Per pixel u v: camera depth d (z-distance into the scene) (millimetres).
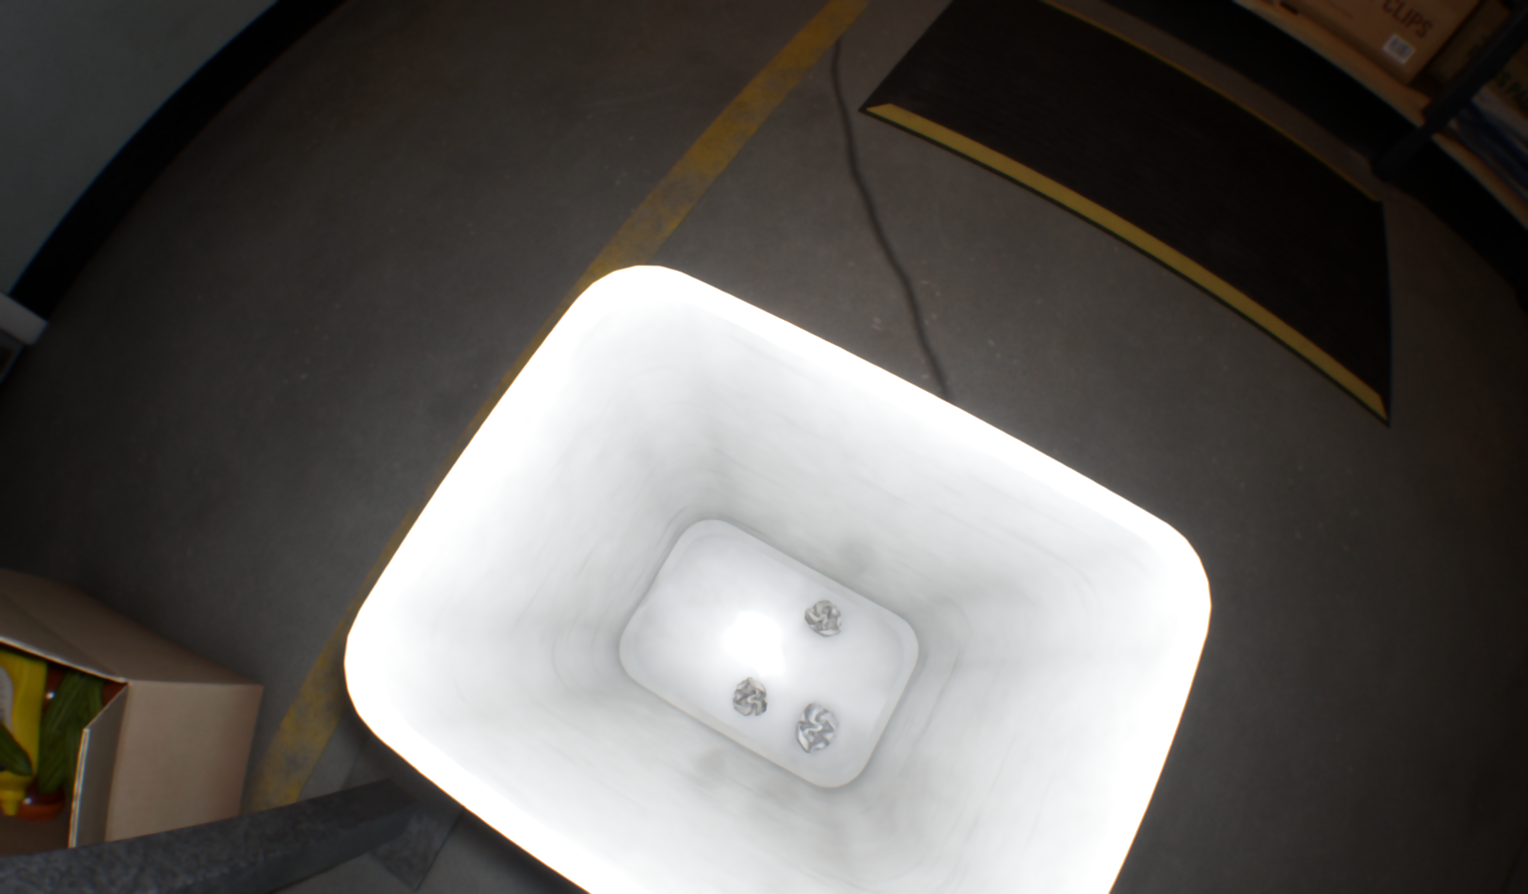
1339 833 453
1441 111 615
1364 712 498
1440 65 697
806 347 256
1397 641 524
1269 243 709
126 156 693
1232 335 660
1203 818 474
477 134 758
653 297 268
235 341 648
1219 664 526
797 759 500
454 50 833
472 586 269
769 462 380
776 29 837
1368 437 616
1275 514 581
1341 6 664
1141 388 631
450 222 703
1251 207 730
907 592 462
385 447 600
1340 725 496
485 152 745
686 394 349
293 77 837
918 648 526
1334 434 616
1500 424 630
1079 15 885
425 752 199
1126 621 255
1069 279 680
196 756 413
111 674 328
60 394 625
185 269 693
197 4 665
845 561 476
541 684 345
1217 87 842
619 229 695
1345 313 672
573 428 293
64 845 370
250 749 486
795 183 721
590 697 389
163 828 362
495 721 259
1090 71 816
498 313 655
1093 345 649
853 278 673
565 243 688
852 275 674
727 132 752
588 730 323
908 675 520
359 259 686
